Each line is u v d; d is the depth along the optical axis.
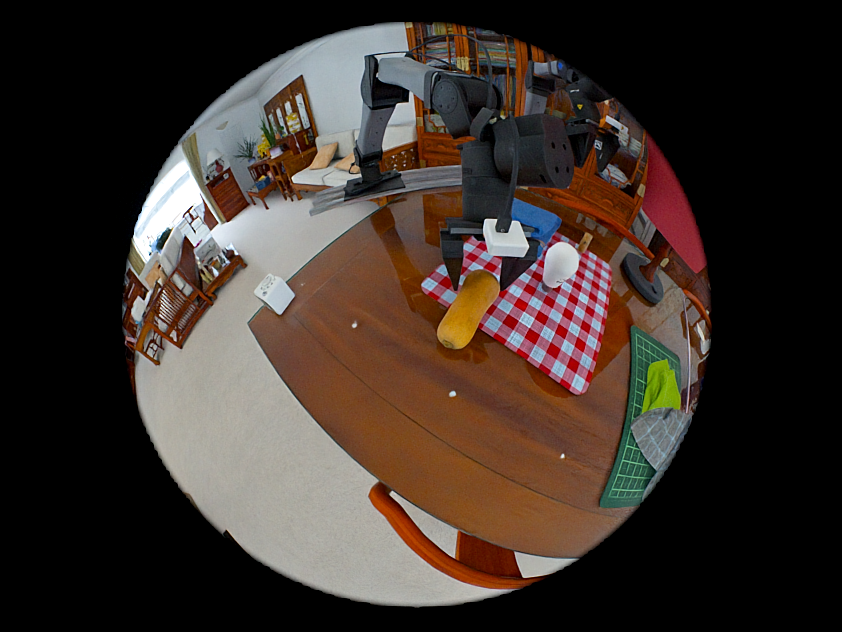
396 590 0.360
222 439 0.866
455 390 0.270
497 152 0.145
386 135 1.599
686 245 0.127
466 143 0.176
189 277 1.294
